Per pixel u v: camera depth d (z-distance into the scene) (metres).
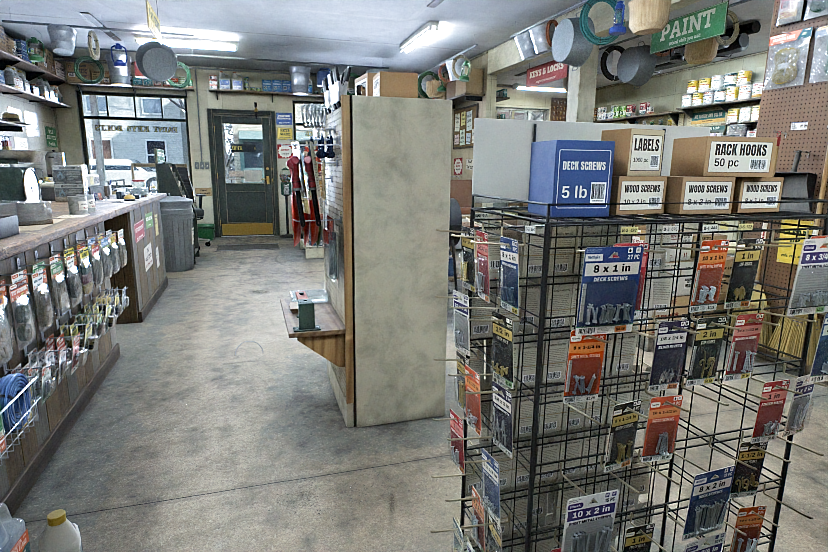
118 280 4.056
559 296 1.255
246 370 3.215
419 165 2.355
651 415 0.921
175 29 6.248
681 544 1.759
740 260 0.939
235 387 2.967
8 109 6.520
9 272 1.963
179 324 4.127
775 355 3.426
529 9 5.321
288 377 3.115
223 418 2.603
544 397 1.300
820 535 1.810
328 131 2.570
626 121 9.679
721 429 2.543
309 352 3.536
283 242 8.597
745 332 0.951
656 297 1.393
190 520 1.854
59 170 3.853
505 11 5.398
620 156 0.969
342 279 2.448
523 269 1.216
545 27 5.158
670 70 8.518
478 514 1.097
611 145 0.901
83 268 2.390
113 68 6.877
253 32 6.352
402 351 2.512
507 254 0.909
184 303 4.754
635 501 1.468
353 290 2.394
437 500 1.979
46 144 7.707
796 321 3.158
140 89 8.370
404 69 8.664
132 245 4.035
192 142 8.741
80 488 2.030
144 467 2.175
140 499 1.967
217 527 1.819
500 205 9.948
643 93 9.253
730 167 1.001
